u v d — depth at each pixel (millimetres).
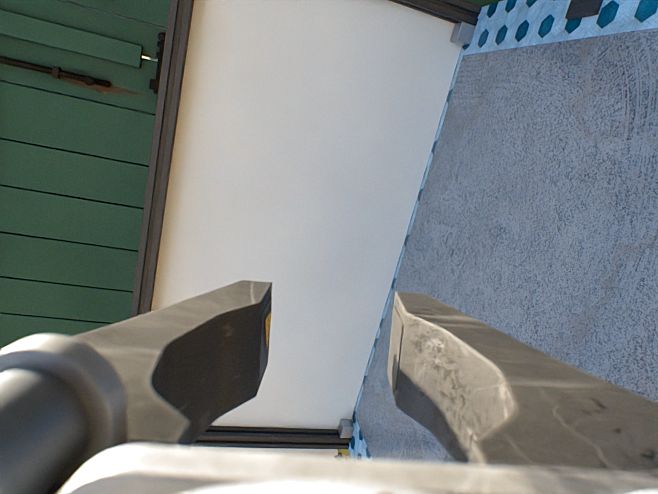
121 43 1122
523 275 717
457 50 1023
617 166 580
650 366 499
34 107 1138
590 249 601
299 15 920
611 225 576
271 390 1208
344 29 950
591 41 654
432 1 944
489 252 809
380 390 1149
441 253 968
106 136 1201
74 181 1221
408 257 1115
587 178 624
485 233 830
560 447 55
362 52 974
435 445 876
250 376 108
